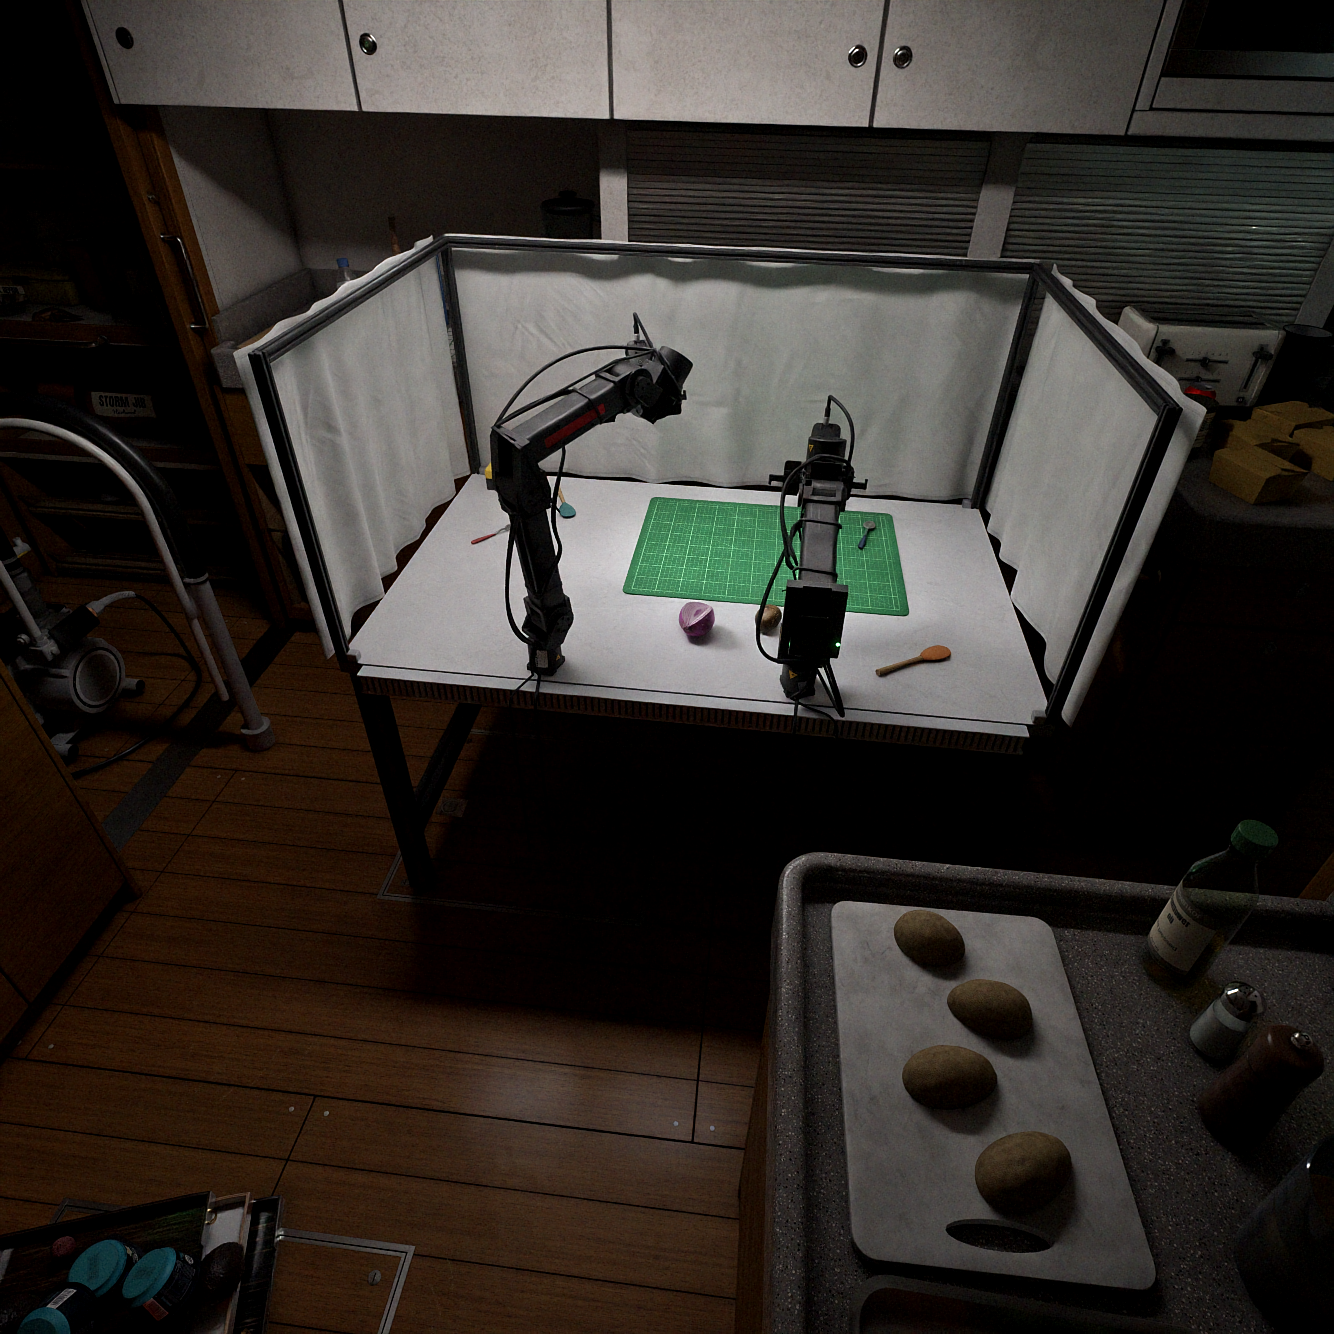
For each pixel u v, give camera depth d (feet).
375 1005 5.839
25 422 5.827
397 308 5.743
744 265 6.066
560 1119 5.260
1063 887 2.928
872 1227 2.148
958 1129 2.341
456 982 5.987
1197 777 6.474
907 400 6.538
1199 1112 2.421
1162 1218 2.207
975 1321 1.978
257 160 7.927
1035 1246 2.152
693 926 6.388
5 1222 4.765
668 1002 5.894
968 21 5.339
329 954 6.147
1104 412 4.701
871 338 6.279
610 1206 4.881
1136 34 5.287
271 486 8.508
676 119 5.835
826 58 5.534
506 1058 5.560
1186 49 5.309
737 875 6.774
